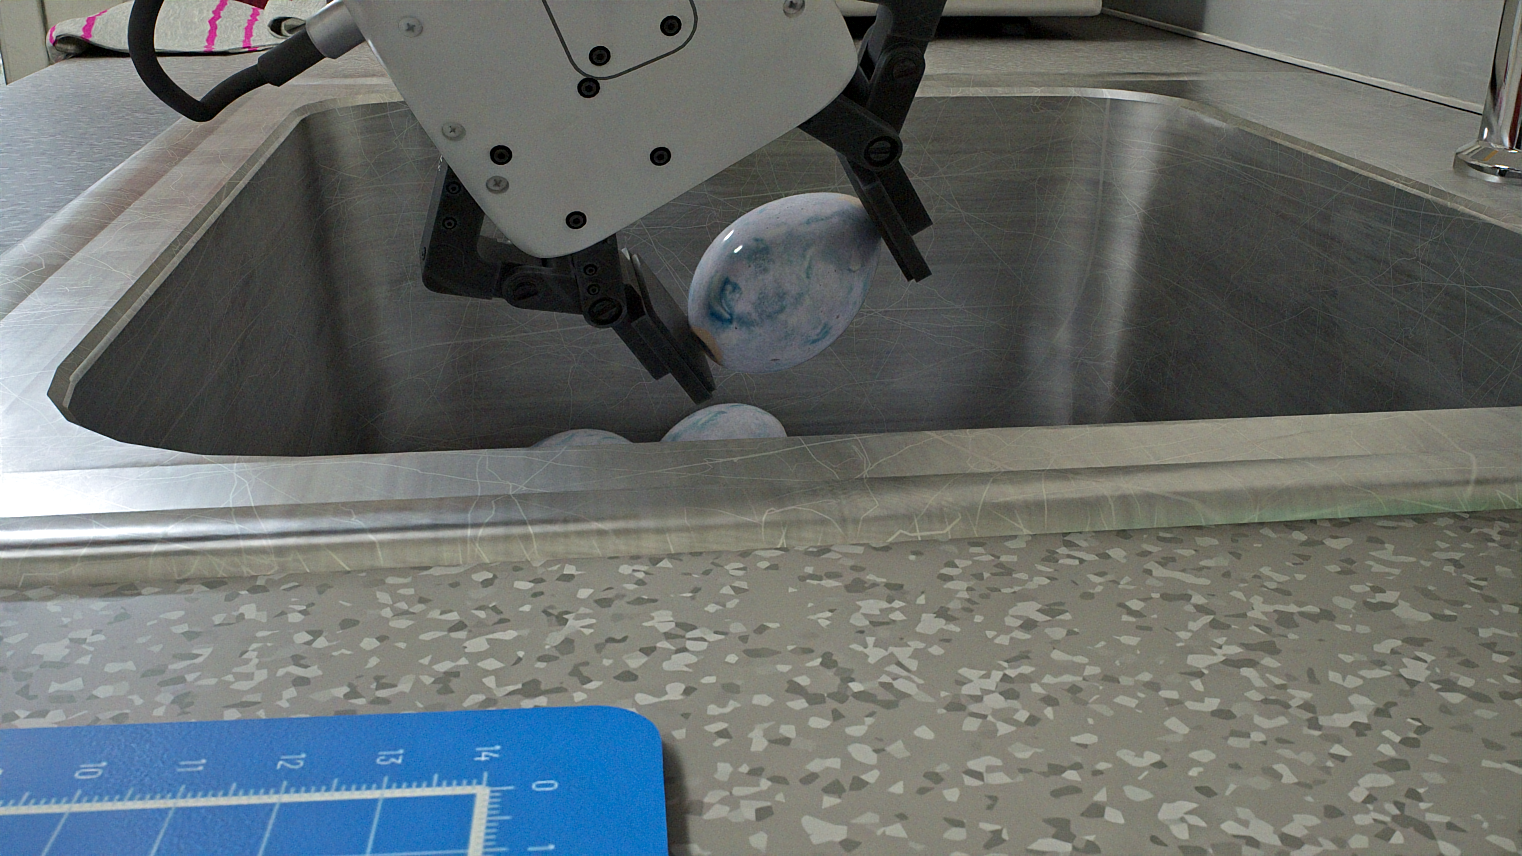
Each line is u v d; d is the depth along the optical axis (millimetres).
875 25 381
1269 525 219
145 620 187
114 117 540
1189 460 237
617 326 412
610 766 153
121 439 295
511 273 394
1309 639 187
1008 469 232
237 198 425
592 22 331
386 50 330
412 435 628
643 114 351
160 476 224
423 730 159
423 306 618
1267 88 643
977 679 176
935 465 233
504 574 200
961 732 166
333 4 340
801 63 355
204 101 347
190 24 752
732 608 192
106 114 546
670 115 354
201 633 184
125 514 209
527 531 206
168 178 429
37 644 181
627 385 645
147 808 145
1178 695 174
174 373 339
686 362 418
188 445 345
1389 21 662
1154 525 218
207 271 381
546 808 146
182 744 156
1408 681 178
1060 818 151
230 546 200
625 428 650
